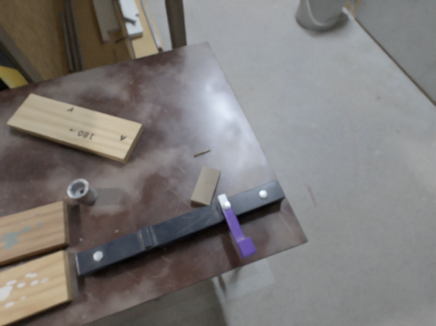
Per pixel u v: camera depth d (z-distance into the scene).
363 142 1.343
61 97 0.692
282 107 1.447
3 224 0.521
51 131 0.618
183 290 1.047
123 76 0.723
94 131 0.617
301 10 1.695
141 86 0.706
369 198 1.209
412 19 1.418
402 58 1.528
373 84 1.515
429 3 1.325
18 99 0.690
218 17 1.796
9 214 0.552
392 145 1.333
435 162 1.289
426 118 1.405
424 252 1.103
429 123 1.391
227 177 0.585
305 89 1.503
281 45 1.667
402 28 1.480
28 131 0.626
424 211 1.181
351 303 1.021
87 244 0.523
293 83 1.524
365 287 1.046
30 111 0.645
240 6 1.847
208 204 0.542
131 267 0.503
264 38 1.697
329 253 1.104
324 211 1.184
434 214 1.174
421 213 1.177
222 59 1.616
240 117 0.657
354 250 1.108
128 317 1.007
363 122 1.398
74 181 0.533
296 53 1.634
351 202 1.202
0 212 0.554
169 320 1.001
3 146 0.626
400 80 1.526
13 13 0.991
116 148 0.596
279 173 1.270
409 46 1.471
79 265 0.474
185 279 0.493
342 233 1.140
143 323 0.997
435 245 1.116
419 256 1.096
